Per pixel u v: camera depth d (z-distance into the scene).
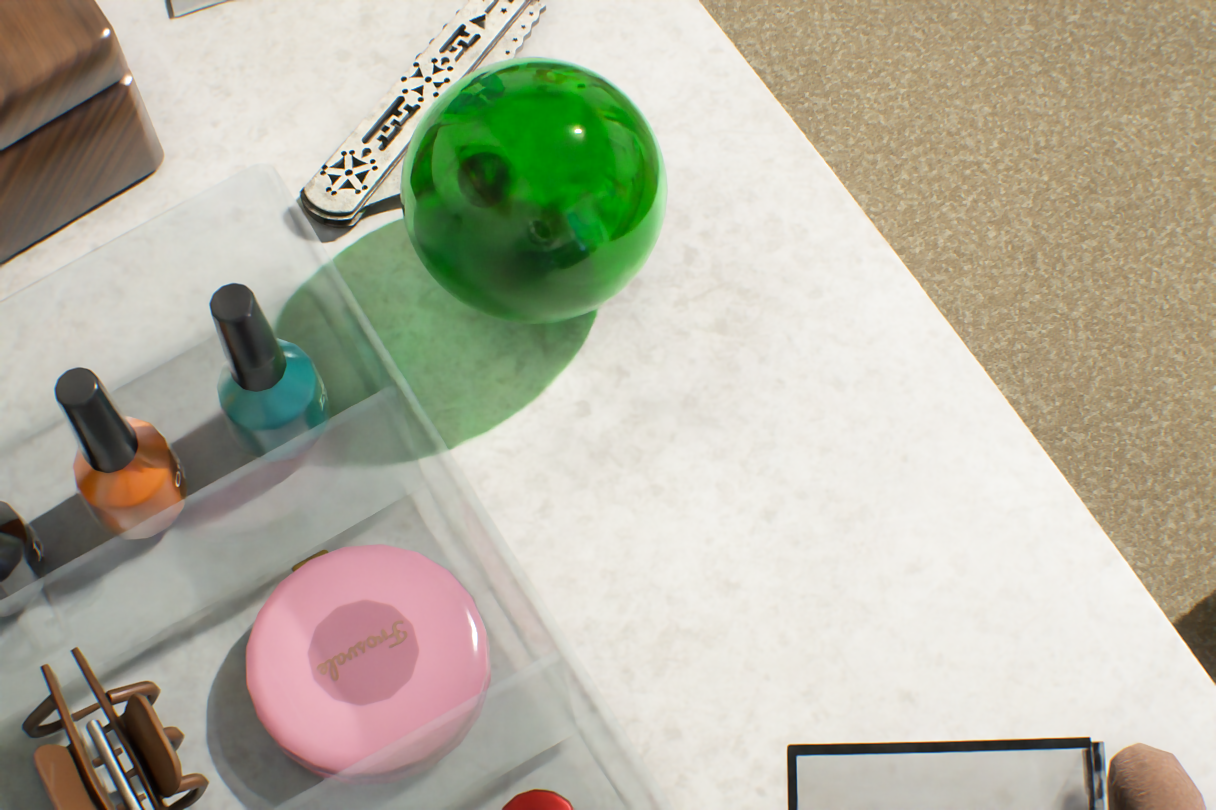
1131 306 1.561
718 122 0.699
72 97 0.649
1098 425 1.520
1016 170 1.618
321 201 0.684
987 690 0.608
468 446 0.653
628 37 0.717
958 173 1.620
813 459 0.644
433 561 0.619
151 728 0.575
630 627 0.624
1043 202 1.605
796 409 0.652
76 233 0.697
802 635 0.620
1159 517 1.485
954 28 1.680
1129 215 1.595
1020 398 1.533
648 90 0.707
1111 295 1.566
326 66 0.720
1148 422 1.518
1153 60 1.657
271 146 0.707
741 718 0.610
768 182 0.688
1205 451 1.505
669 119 0.701
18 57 0.638
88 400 0.579
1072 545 0.626
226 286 0.592
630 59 0.713
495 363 0.665
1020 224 1.597
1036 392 1.535
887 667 0.614
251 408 0.625
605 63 0.713
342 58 0.721
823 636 0.619
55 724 0.612
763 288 0.671
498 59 0.709
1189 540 1.476
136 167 0.696
